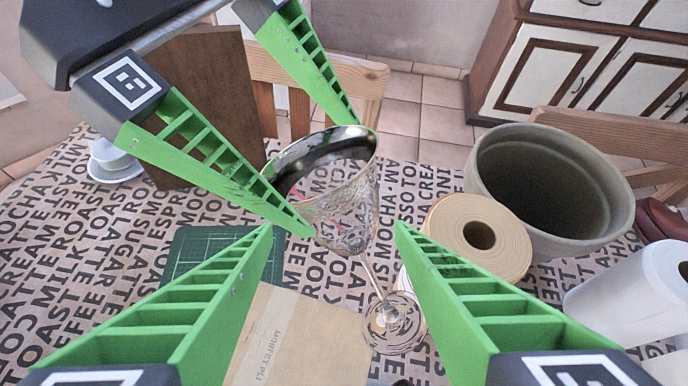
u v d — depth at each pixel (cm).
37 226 64.5
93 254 61.8
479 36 209.2
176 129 16.1
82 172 72.8
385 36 219.8
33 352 51.7
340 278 61.7
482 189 48.8
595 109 185.0
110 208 67.8
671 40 149.7
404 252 15.5
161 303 9.9
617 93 175.3
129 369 6.7
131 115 13.9
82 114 14.5
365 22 214.7
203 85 53.0
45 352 51.8
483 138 55.4
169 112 16.7
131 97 14.0
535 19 152.4
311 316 56.8
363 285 61.2
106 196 69.5
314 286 60.5
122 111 13.7
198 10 18.3
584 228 55.4
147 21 15.3
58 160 74.2
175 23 17.2
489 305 9.4
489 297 9.5
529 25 156.0
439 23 207.1
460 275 11.6
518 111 193.8
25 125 153.3
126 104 13.9
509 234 41.9
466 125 206.2
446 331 9.8
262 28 22.1
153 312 9.1
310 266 62.8
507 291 10.1
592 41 156.8
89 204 68.1
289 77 75.7
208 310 8.9
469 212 43.5
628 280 47.2
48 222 65.2
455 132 201.8
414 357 54.4
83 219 66.0
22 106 148.1
